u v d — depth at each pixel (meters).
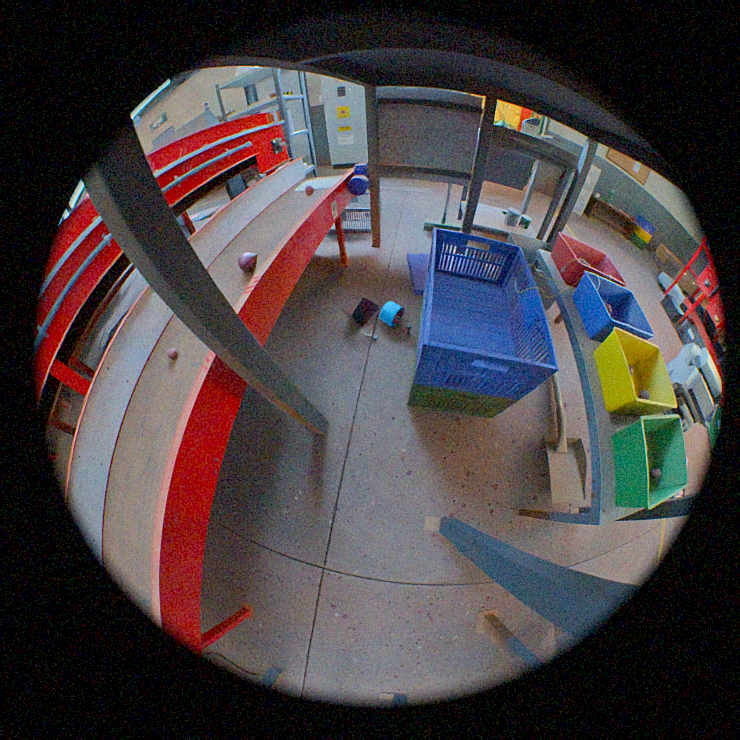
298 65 0.207
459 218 1.785
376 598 0.553
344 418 0.943
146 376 0.497
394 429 0.915
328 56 0.190
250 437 0.893
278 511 0.736
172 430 0.416
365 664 0.350
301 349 1.123
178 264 0.187
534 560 0.219
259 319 0.645
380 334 1.156
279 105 0.815
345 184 1.103
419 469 0.828
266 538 0.670
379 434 0.906
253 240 0.829
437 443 0.879
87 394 0.278
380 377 1.036
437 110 0.738
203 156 0.541
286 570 0.603
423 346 0.547
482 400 0.762
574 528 0.602
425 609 0.515
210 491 0.440
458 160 0.988
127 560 0.185
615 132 0.281
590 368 0.521
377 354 1.098
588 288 0.566
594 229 2.187
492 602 0.494
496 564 0.272
